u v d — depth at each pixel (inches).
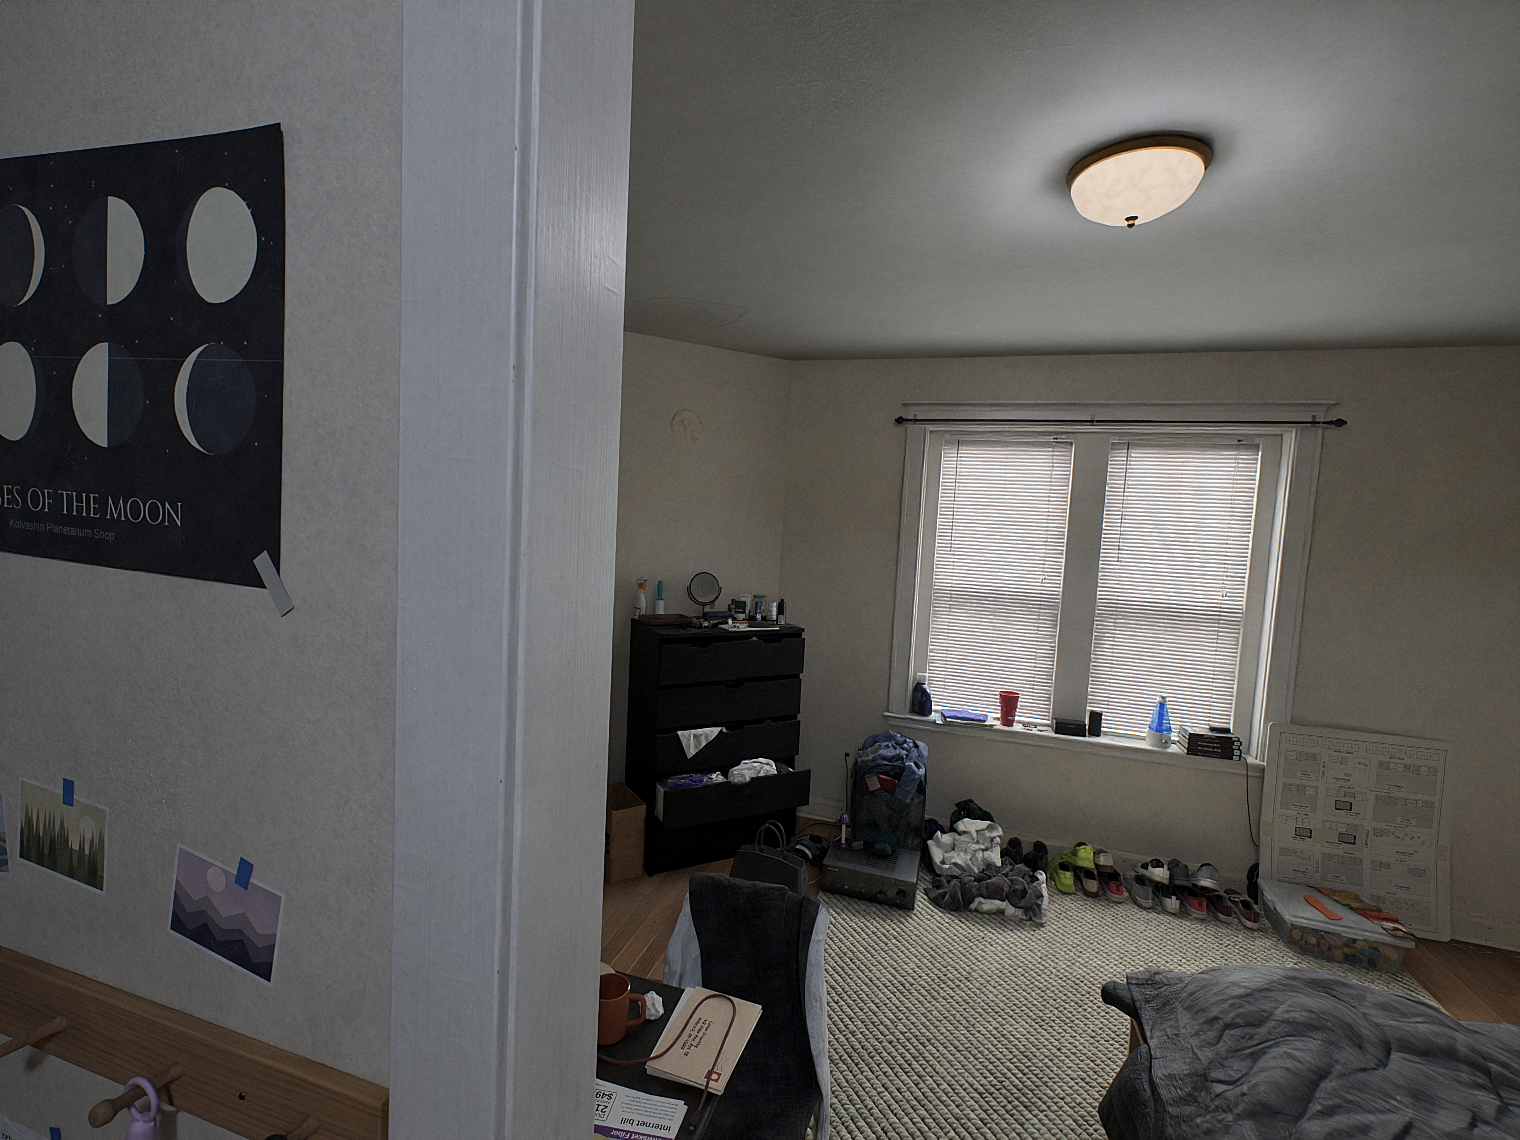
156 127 25.93
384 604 23.93
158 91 25.79
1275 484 132.73
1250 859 134.52
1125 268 92.28
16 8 27.88
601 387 25.45
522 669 22.17
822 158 67.99
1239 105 56.57
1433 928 123.64
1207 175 67.66
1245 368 130.24
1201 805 136.55
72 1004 29.28
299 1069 25.63
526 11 20.39
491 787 22.01
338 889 25.31
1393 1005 67.08
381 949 24.84
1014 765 146.82
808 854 137.62
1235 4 45.97
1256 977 69.55
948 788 151.29
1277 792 130.40
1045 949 114.66
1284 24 47.55
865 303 112.61
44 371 28.43
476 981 22.63
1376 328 112.64
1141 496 140.24
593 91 23.60
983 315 115.84
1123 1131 68.20
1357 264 87.38
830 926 117.54
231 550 25.90
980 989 104.03
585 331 24.16
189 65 25.25
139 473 27.09
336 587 24.54
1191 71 52.72
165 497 26.77
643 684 134.77
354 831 24.92
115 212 26.73
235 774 26.60
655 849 128.42
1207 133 60.66
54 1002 29.65
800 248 90.97
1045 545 146.22
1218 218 76.61
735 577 154.94
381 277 23.18
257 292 24.81
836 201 77.01
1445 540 122.63
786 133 63.89
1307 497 127.79
